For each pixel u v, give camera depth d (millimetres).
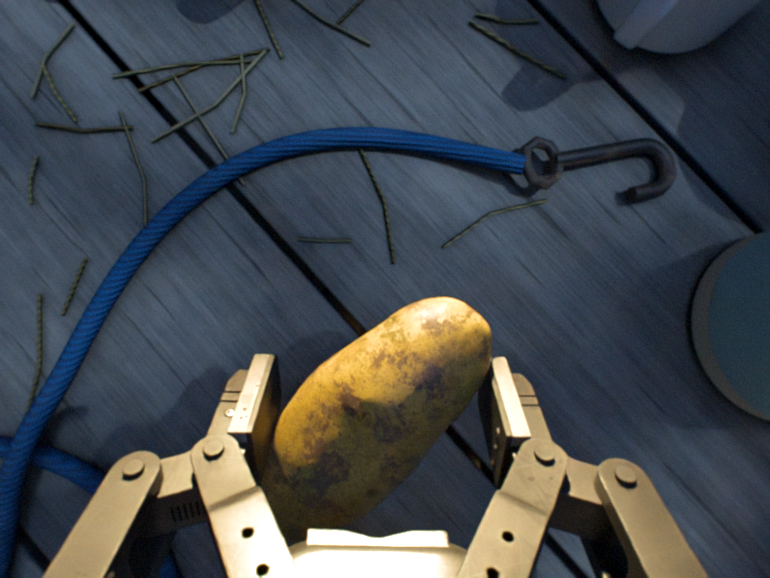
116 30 265
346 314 964
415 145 252
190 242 256
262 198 258
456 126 263
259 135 261
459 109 264
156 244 250
